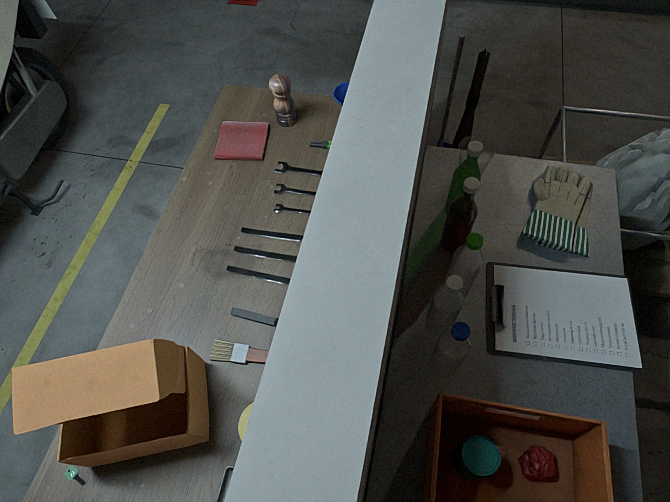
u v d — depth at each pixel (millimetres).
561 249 1112
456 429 928
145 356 752
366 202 588
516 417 865
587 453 830
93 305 1999
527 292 1065
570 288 1063
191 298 1094
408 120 653
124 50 2854
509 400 955
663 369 1719
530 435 914
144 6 3071
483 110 2418
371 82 696
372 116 661
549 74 2518
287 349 499
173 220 1209
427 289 1089
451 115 2415
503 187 1219
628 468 881
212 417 956
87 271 2086
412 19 763
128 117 2560
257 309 1069
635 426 916
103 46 2887
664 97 2383
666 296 1720
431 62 709
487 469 803
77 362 751
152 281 1123
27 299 2034
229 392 979
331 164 622
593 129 2308
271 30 2860
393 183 600
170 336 1050
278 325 513
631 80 2457
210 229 1188
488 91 2484
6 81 2089
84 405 735
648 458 1578
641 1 2692
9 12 1915
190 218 1209
